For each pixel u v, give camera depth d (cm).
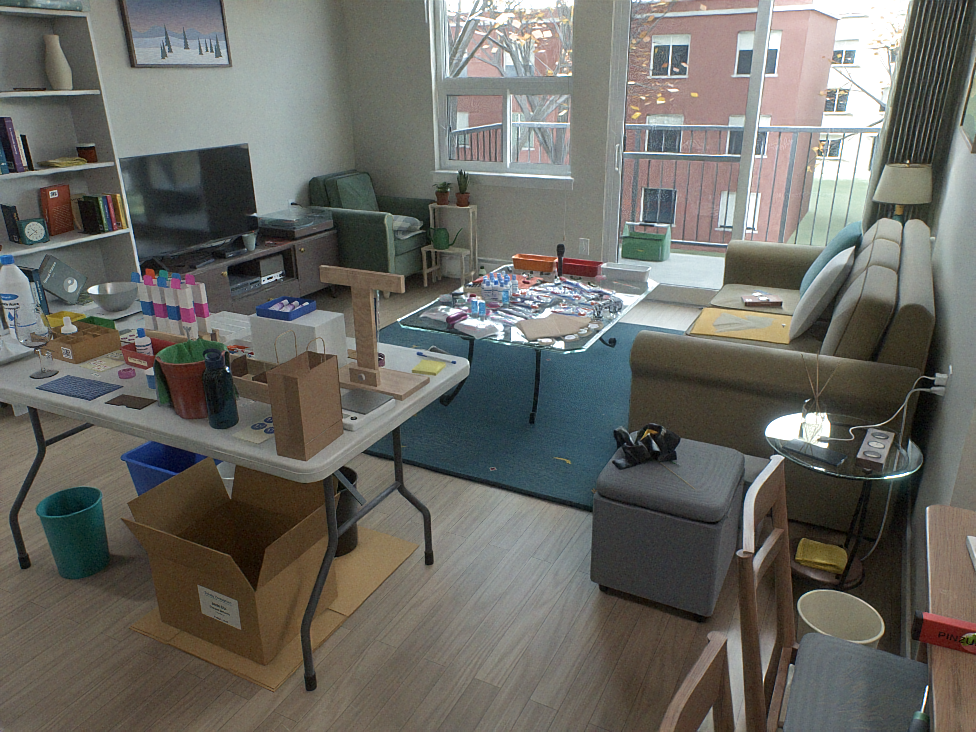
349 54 578.3
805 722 138.6
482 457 323.3
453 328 352.0
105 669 214.9
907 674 148.8
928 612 121.8
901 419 246.1
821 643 156.9
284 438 171.7
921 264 294.7
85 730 195.7
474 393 386.9
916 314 248.0
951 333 240.9
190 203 447.0
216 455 180.7
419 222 561.3
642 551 227.0
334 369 176.3
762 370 258.7
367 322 201.4
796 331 327.3
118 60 416.0
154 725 196.5
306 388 167.3
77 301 392.4
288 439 171.4
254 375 218.0
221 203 467.6
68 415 204.0
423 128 569.8
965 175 296.8
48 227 383.6
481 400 378.7
